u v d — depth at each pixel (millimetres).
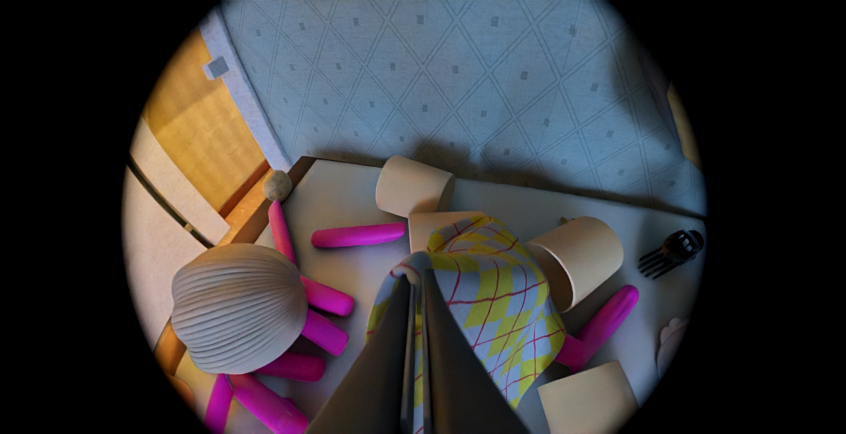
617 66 256
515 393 202
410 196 311
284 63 384
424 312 65
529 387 228
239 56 392
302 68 383
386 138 447
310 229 369
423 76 344
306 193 418
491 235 214
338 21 313
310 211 392
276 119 487
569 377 176
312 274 323
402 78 354
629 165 344
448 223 261
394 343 52
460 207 375
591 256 229
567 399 170
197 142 1249
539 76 298
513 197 380
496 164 421
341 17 308
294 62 378
